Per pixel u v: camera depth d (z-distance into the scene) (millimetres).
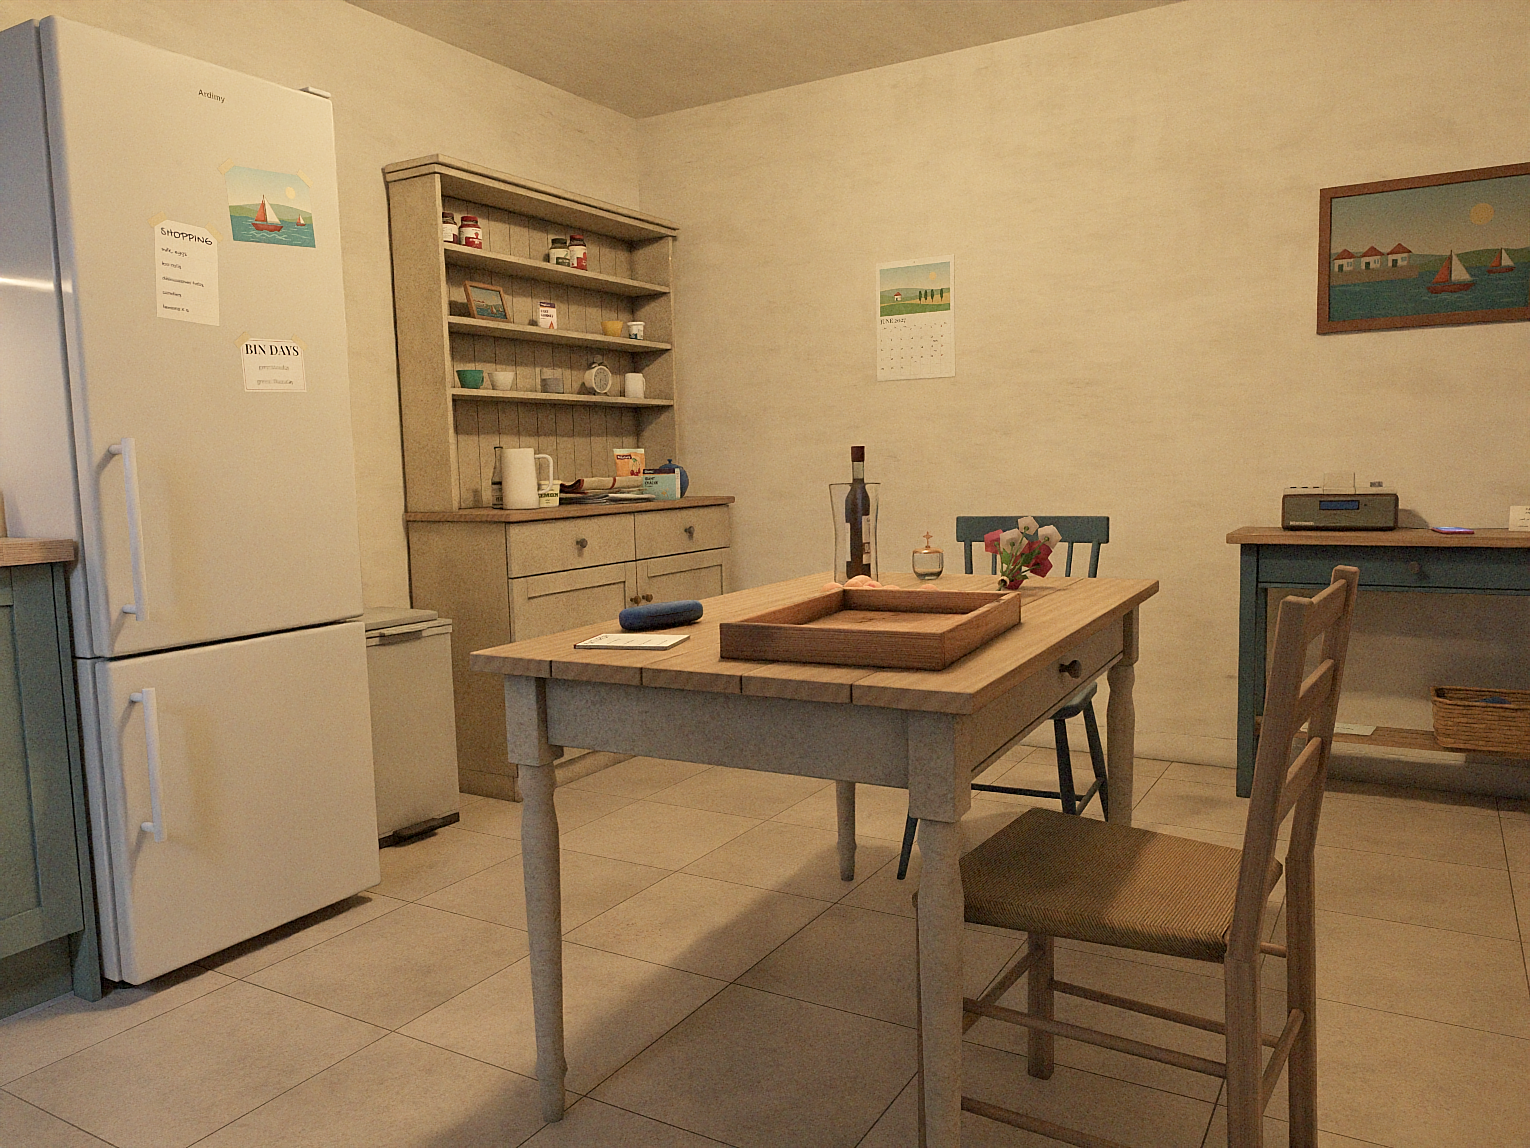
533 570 3448
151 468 2175
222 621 2313
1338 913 2481
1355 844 2907
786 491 4367
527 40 3666
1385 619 3374
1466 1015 2024
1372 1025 1998
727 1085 1859
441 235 3390
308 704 2497
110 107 2087
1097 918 1399
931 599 1890
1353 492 3204
